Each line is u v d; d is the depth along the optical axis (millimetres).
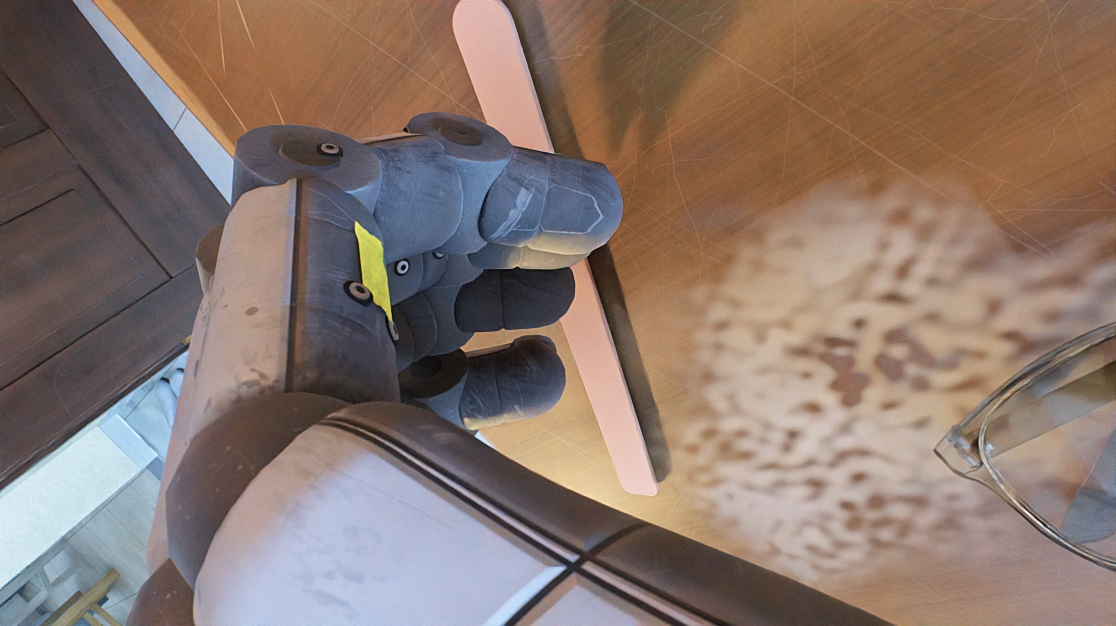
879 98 149
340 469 60
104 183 1509
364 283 88
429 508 59
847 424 195
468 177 124
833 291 175
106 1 229
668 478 235
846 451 199
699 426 217
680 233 186
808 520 219
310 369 73
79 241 1452
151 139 1602
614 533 62
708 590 58
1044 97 136
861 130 154
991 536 194
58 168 1454
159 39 228
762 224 175
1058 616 198
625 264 198
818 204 166
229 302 82
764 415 204
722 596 57
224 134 238
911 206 158
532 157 131
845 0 142
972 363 170
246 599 57
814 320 181
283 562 56
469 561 56
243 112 229
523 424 251
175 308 1545
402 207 114
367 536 57
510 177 128
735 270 184
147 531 3121
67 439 1430
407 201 114
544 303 180
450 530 58
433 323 174
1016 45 134
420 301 171
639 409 224
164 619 80
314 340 76
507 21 172
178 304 1552
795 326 185
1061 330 158
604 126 179
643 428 228
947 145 148
